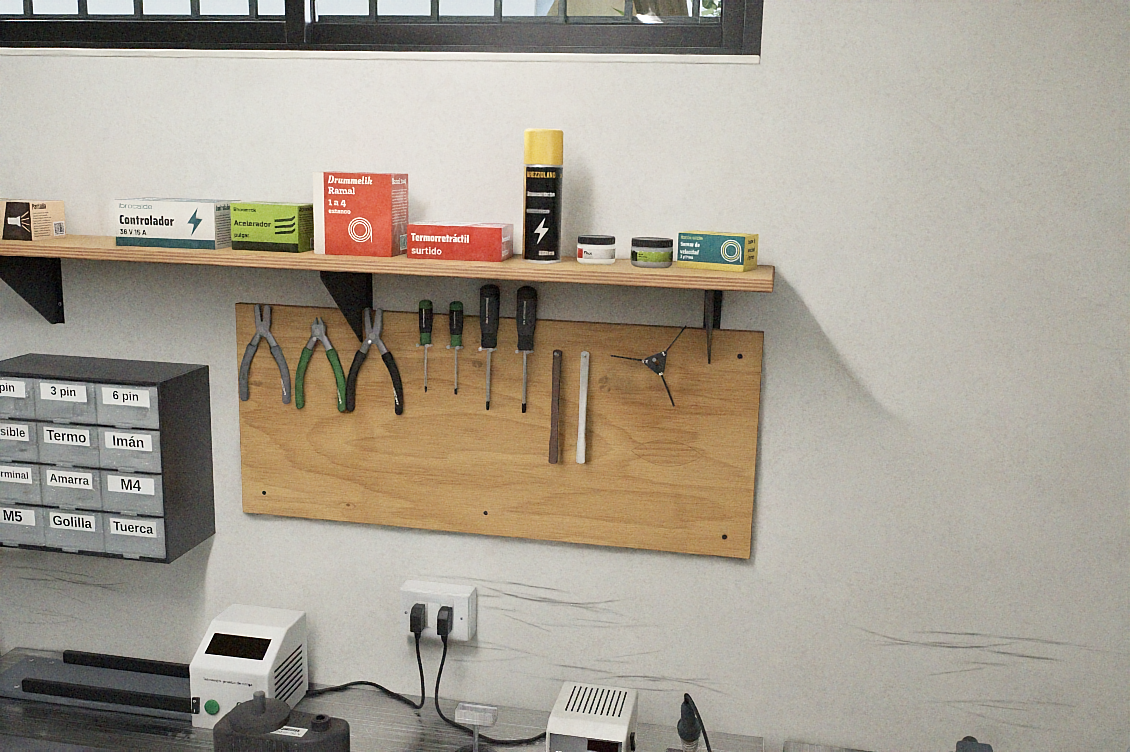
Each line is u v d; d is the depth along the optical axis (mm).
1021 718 1696
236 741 1579
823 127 1585
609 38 1707
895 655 1715
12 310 1896
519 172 1682
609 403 1706
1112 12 1485
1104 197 1531
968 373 1612
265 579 1903
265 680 1708
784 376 1664
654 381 1686
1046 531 1635
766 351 1662
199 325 1834
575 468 1737
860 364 1639
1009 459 1625
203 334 1836
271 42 1785
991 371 1605
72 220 1841
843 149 1585
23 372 1746
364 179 1585
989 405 1615
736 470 1688
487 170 1690
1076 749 1689
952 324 1603
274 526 1880
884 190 1585
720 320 1665
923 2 1528
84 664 1914
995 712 1702
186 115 1767
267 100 1736
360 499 1819
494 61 1656
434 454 1779
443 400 1758
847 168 1589
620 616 1791
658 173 1642
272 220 1628
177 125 1773
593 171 1660
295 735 1571
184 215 1640
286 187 1758
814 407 1665
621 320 1696
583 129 1650
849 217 1602
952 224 1577
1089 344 1572
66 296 1871
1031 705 1689
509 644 1838
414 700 1851
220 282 1812
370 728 1758
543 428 1735
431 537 1828
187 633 1955
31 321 1893
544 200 1554
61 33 1851
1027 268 1569
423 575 1844
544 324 1702
